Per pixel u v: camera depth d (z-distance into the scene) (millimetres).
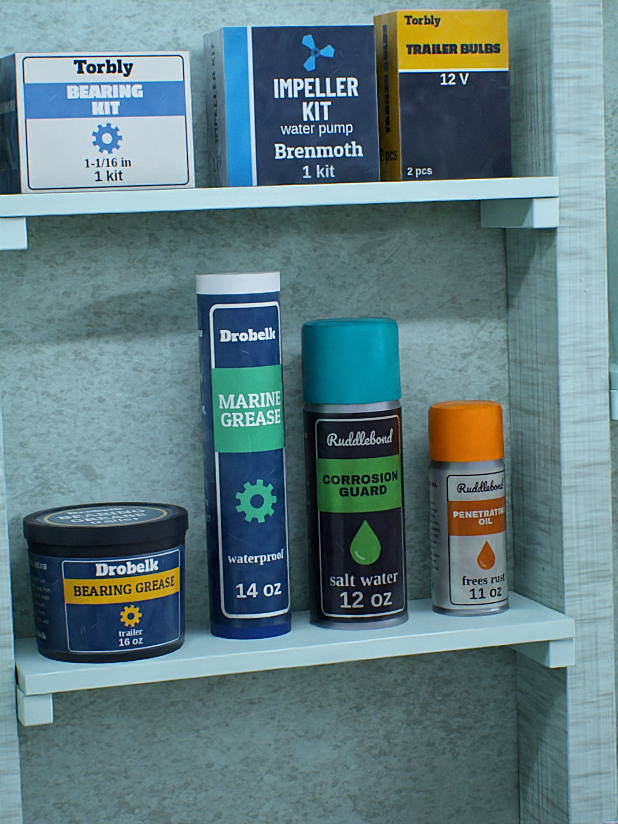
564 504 1375
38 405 1351
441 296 1429
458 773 1466
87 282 1354
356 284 1410
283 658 1302
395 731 1448
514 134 1410
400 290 1420
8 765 1276
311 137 1307
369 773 1445
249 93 1294
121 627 1273
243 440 1316
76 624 1274
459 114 1347
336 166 1313
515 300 1427
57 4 1331
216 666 1289
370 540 1342
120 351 1364
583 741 1394
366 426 1334
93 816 1387
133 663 1274
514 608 1399
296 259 1395
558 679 1399
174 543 1293
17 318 1342
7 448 1347
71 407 1358
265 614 1331
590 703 1393
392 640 1323
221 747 1411
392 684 1445
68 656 1281
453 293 1432
